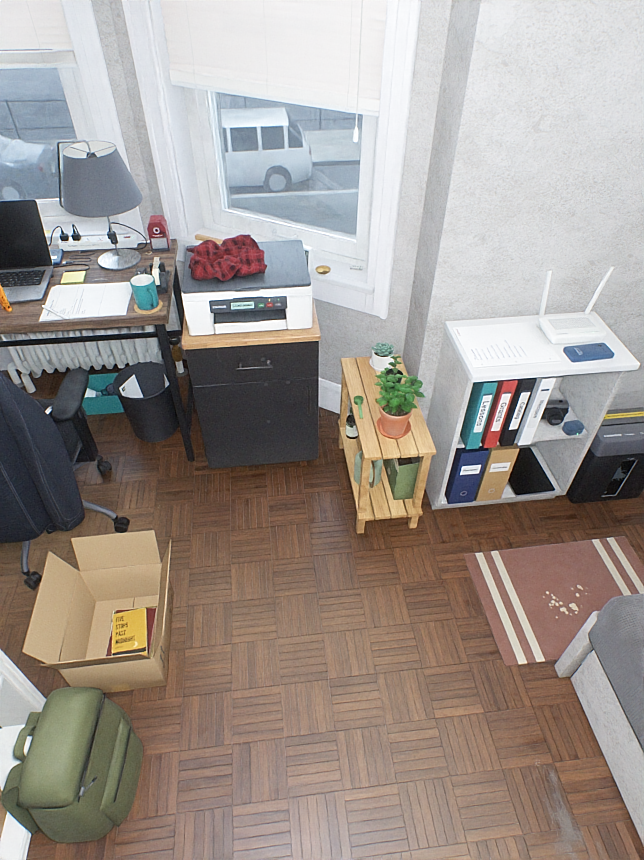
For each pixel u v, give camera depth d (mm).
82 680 1648
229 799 1528
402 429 1851
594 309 1939
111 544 1770
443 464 2024
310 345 1920
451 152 1543
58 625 1638
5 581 2003
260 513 2217
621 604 1440
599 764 1591
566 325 1793
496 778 1564
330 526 2173
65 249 2191
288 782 1557
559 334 1757
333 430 2555
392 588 1982
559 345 1770
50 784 1199
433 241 1758
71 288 1992
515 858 1438
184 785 1552
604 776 1569
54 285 2011
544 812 1509
